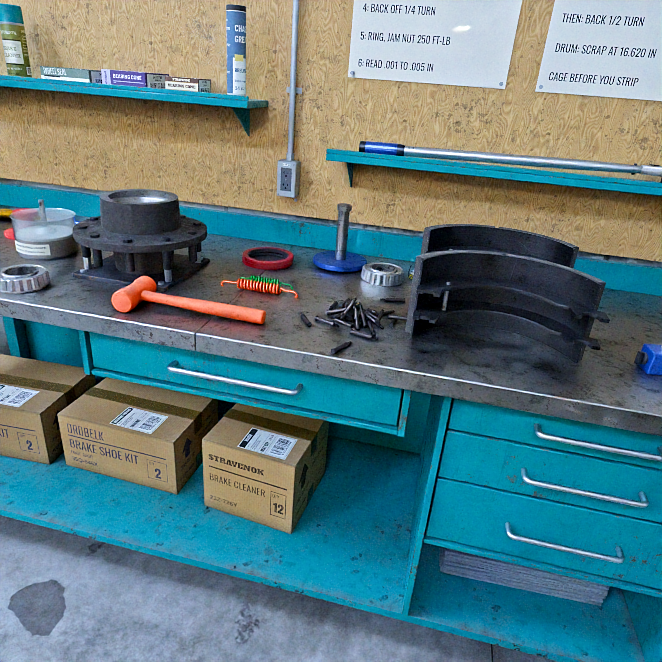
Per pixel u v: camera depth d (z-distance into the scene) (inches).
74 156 71.12
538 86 55.28
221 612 58.95
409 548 60.51
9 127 71.64
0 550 64.27
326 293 53.79
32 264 55.28
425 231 53.27
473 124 58.25
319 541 60.93
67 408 67.17
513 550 47.05
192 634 56.40
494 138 58.32
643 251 59.42
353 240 66.45
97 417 65.89
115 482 67.21
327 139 62.53
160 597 60.09
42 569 62.29
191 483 68.04
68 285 50.77
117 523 61.20
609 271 60.83
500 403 39.53
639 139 55.17
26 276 48.61
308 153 63.71
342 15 56.95
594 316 40.69
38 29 65.29
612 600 56.52
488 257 46.16
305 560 58.37
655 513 42.25
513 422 41.93
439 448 44.07
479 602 55.12
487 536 47.09
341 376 41.81
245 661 54.20
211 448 60.44
